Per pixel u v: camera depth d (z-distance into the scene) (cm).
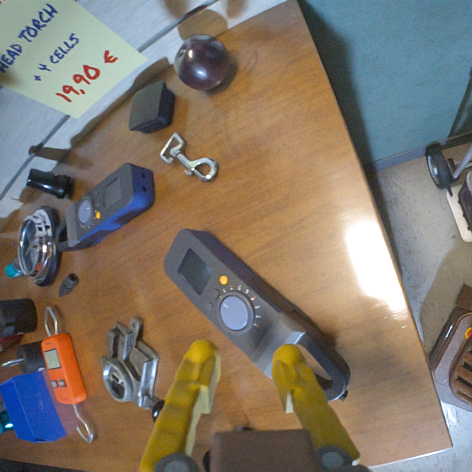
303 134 26.2
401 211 114.3
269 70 26.5
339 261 26.1
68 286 29.8
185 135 27.9
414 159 113.0
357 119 69.2
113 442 31.4
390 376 25.8
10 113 18.9
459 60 52.8
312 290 26.5
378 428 26.1
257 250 27.0
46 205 32.2
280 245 26.7
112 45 20.6
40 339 33.4
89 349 31.1
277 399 27.2
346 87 53.9
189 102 27.8
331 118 25.9
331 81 50.3
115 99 28.2
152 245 28.7
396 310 25.6
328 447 10.9
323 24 34.7
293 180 26.4
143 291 29.1
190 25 23.9
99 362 30.8
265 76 26.6
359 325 26.0
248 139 26.9
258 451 6.6
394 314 25.7
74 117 26.2
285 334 22.5
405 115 74.3
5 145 21.9
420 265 113.9
